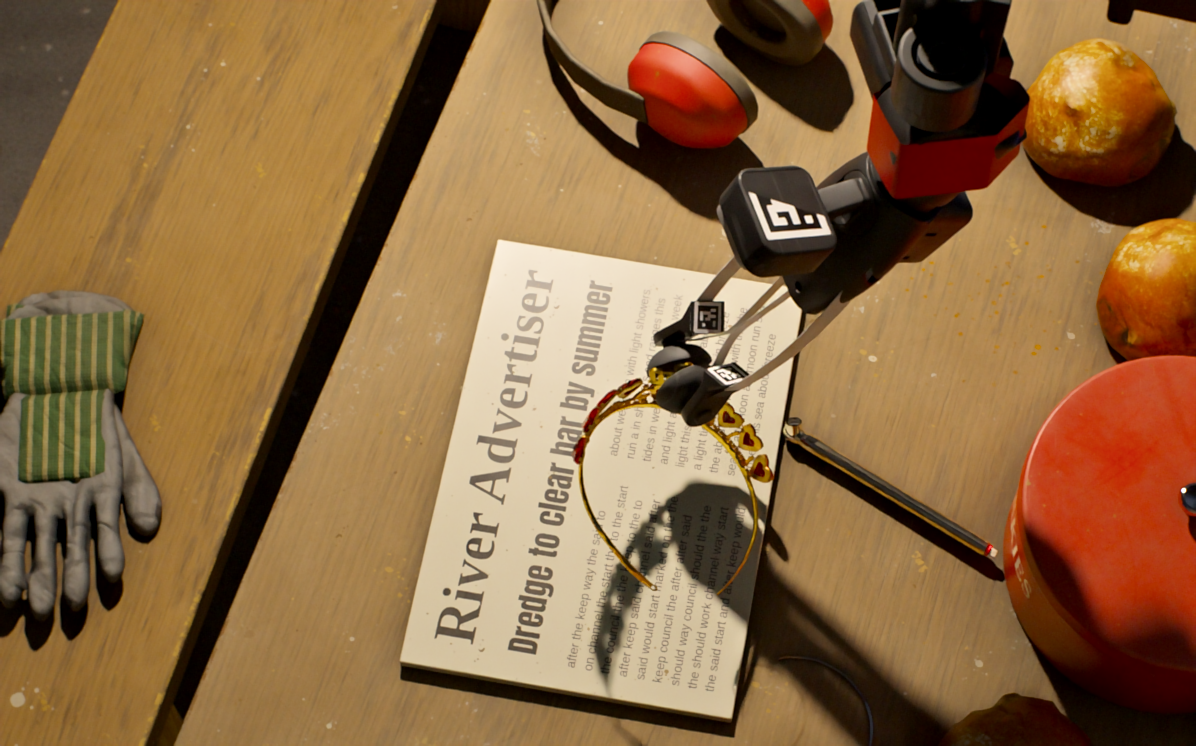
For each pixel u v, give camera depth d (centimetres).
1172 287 140.3
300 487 139.1
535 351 142.5
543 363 142.2
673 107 144.2
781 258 116.0
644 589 136.6
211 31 185.5
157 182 179.7
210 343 174.3
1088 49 147.5
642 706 134.2
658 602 136.3
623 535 137.9
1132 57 148.5
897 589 138.1
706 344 143.2
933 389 143.5
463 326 143.9
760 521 138.6
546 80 151.3
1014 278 146.9
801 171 118.8
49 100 235.1
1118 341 143.1
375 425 140.9
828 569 138.4
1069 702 135.7
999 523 140.1
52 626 164.7
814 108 151.3
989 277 146.8
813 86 152.0
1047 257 147.6
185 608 165.8
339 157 181.2
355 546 137.7
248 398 172.6
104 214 178.3
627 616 135.9
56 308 172.2
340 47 185.3
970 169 115.4
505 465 139.4
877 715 134.9
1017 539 133.8
